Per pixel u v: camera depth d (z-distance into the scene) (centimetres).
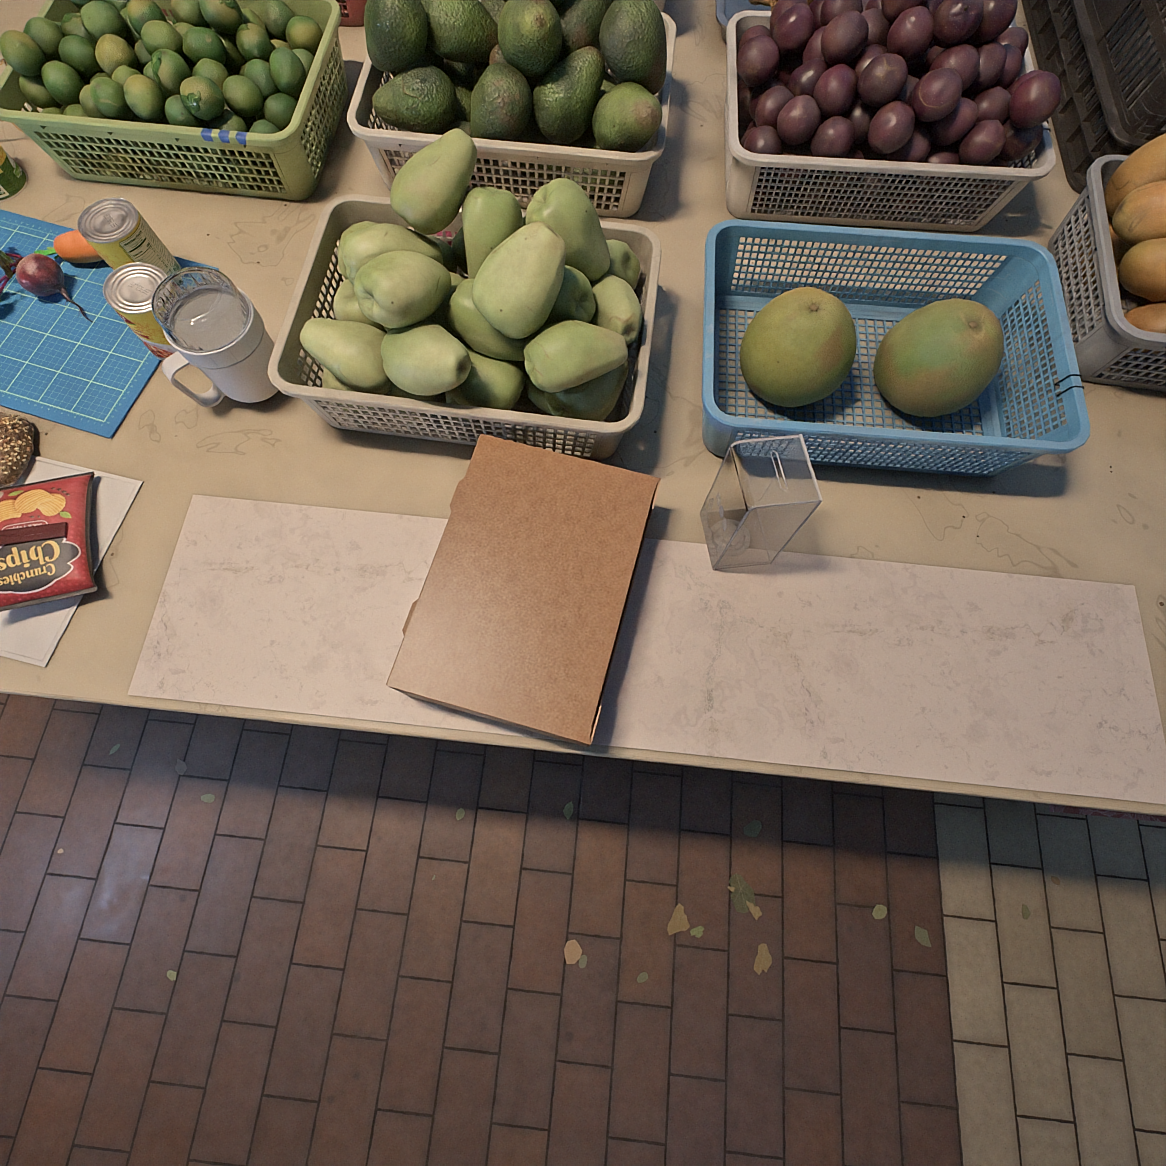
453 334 75.2
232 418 82.0
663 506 78.3
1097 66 92.6
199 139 83.7
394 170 89.9
